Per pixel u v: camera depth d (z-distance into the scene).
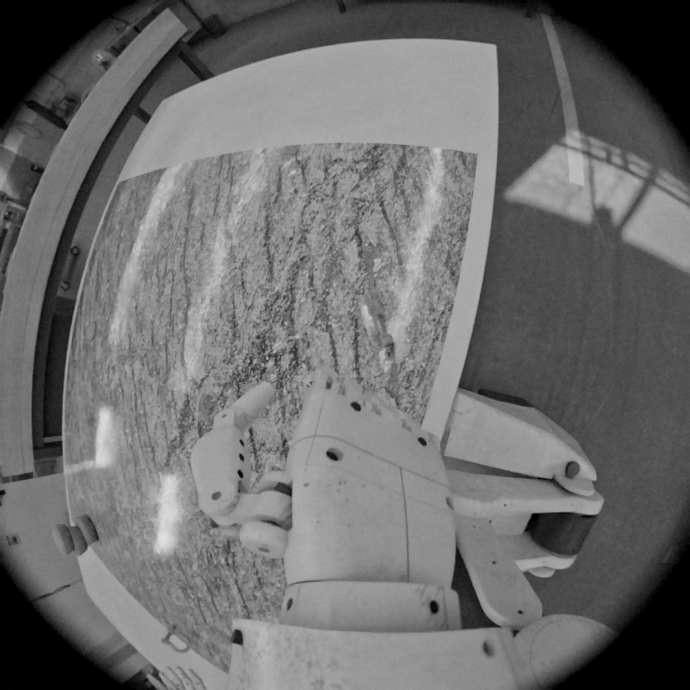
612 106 0.733
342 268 0.299
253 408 0.140
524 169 0.924
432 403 0.260
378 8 1.254
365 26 1.263
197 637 0.339
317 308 0.304
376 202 0.293
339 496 0.076
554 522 0.463
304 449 0.092
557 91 0.849
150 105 2.097
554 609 0.696
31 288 0.448
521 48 0.905
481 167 0.258
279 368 0.312
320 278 0.306
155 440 0.375
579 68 0.782
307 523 0.069
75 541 0.379
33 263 0.436
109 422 0.427
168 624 0.367
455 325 0.259
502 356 0.927
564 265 0.863
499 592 0.220
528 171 0.918
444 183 0.270
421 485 0.098
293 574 0.061
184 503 0.350
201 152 0.406
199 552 0.337
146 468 0.382
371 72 0.313
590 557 0.693
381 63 0.310
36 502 1.002
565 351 0.848
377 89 0.307
